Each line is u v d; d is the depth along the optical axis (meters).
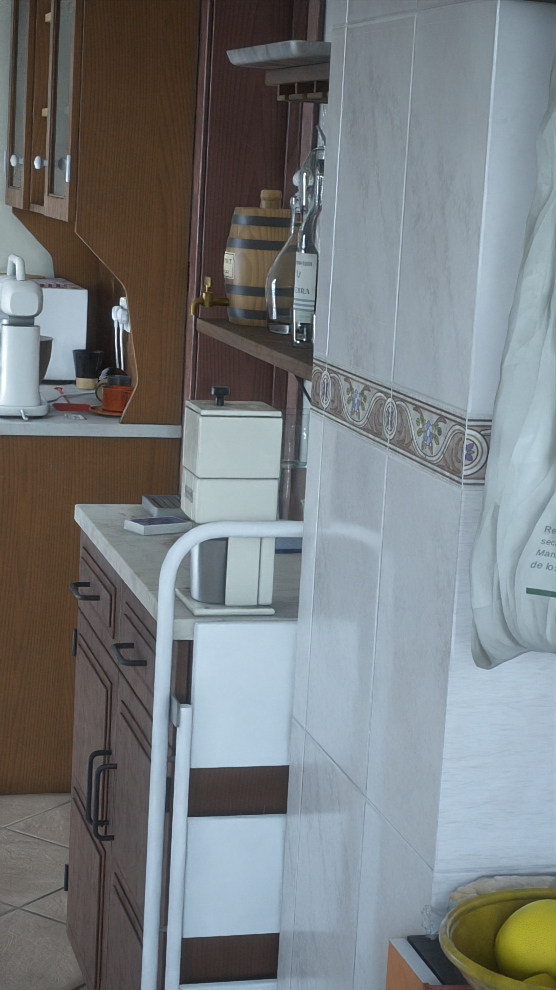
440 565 1.918
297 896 2.420
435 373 1.936
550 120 1.540
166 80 4.289
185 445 2.643
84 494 4.415
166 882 2.646
